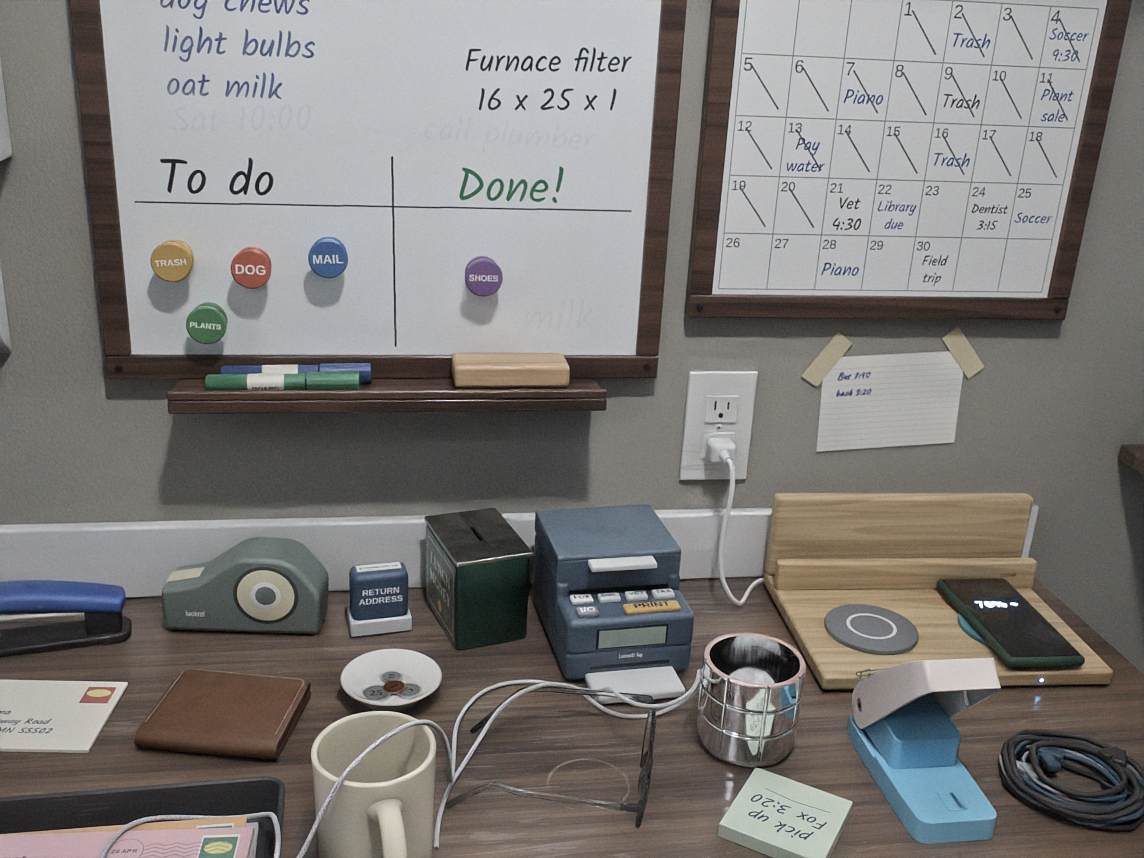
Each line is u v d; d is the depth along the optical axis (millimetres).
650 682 970
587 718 935
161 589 1080
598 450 1119
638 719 937
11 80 918
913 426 1164
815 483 1172
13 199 950
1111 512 1245
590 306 1053
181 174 954
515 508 1127
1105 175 1100
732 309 1070
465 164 988
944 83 1031
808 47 999
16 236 961
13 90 921
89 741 869
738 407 1121
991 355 1151
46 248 968
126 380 1020
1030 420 1186
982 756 913
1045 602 1164
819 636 1042
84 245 972
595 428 1110
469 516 1078
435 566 1055
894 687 844
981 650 1033
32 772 837
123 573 1068
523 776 861
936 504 1140
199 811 786
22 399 1011
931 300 1100
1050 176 1080
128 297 983
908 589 1137
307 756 870
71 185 953
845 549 1147
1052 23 1027
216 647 1007
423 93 961
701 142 1016
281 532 1079
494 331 1047
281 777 846
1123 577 1280
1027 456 1201
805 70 1006
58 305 987
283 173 967
